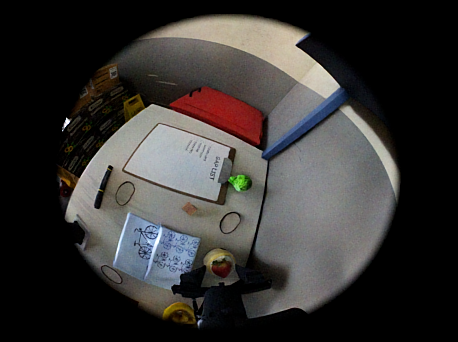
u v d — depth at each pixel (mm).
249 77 528
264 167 416
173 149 297
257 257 230
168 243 185
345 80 72
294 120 375
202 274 146
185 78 600
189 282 108
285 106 510
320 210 156
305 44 57
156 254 162
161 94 755
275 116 601
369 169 83
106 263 88
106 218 148
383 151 56
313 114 210
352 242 68
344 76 64
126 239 148
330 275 62
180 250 190
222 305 57
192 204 261
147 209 210
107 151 205
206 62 467
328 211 139
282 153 377
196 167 303
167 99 808
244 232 278
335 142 170
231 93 676
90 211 126
